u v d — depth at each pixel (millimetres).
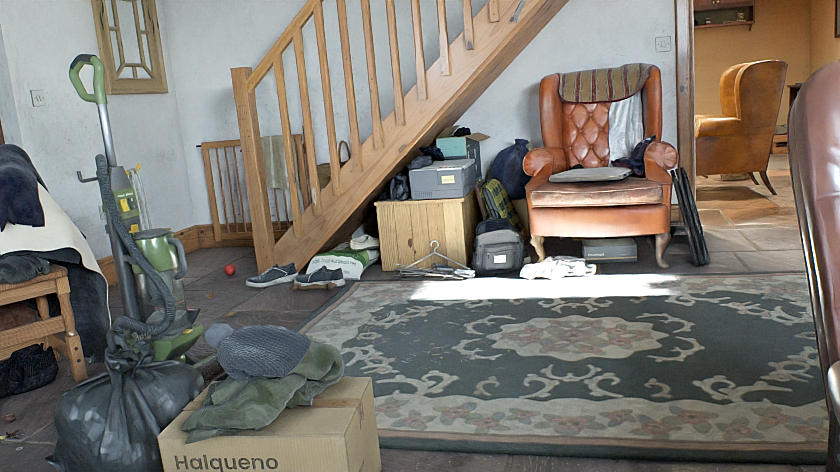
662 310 2727
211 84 4726
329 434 1406
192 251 4923
